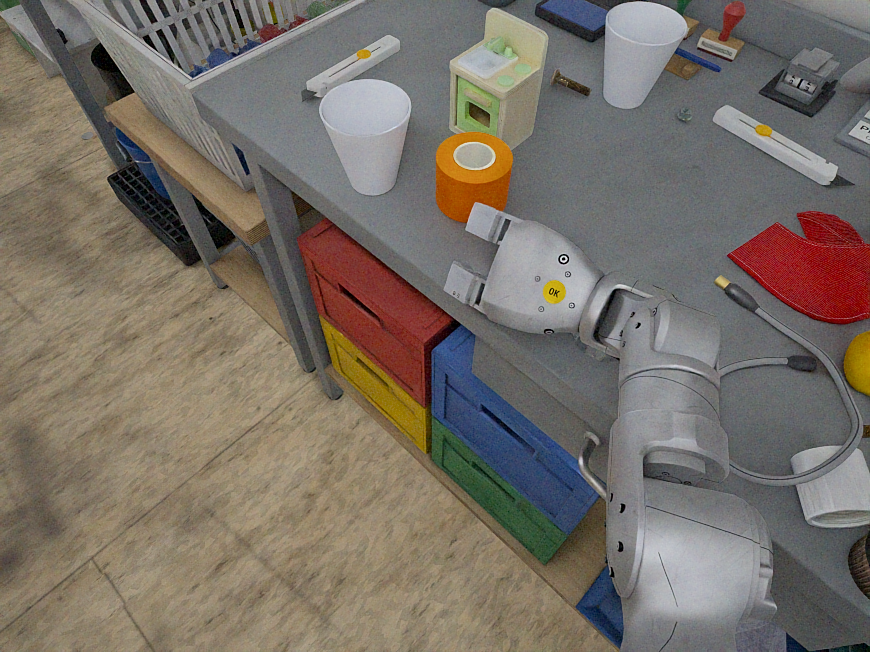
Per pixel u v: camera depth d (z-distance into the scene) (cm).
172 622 121.4
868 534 42.7
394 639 119.7
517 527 108.5
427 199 66.5
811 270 60.2
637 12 72.0
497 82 63.0
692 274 60.5
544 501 90.1
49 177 195.3
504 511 108.1
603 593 107.7
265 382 152.6
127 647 118.8
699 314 37.3
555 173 68.9
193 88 81.6
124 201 182.8
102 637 119.8
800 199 66.6
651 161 70.1
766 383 53.5
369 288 90.5
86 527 132.0
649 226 64.2
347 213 65.3
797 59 74.0
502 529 114.4
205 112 77.7
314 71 80.1
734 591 27.1
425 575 126.5
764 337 56.2
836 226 63.7
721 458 31.9
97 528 131.9
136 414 147.5
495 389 72.9
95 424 145.9
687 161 70.1
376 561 128.1
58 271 173.0
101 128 179.1
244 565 127.6
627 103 74.6
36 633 120.2
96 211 186.7
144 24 110.7
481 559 128.4
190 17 115.9
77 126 210.0
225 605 123.2
